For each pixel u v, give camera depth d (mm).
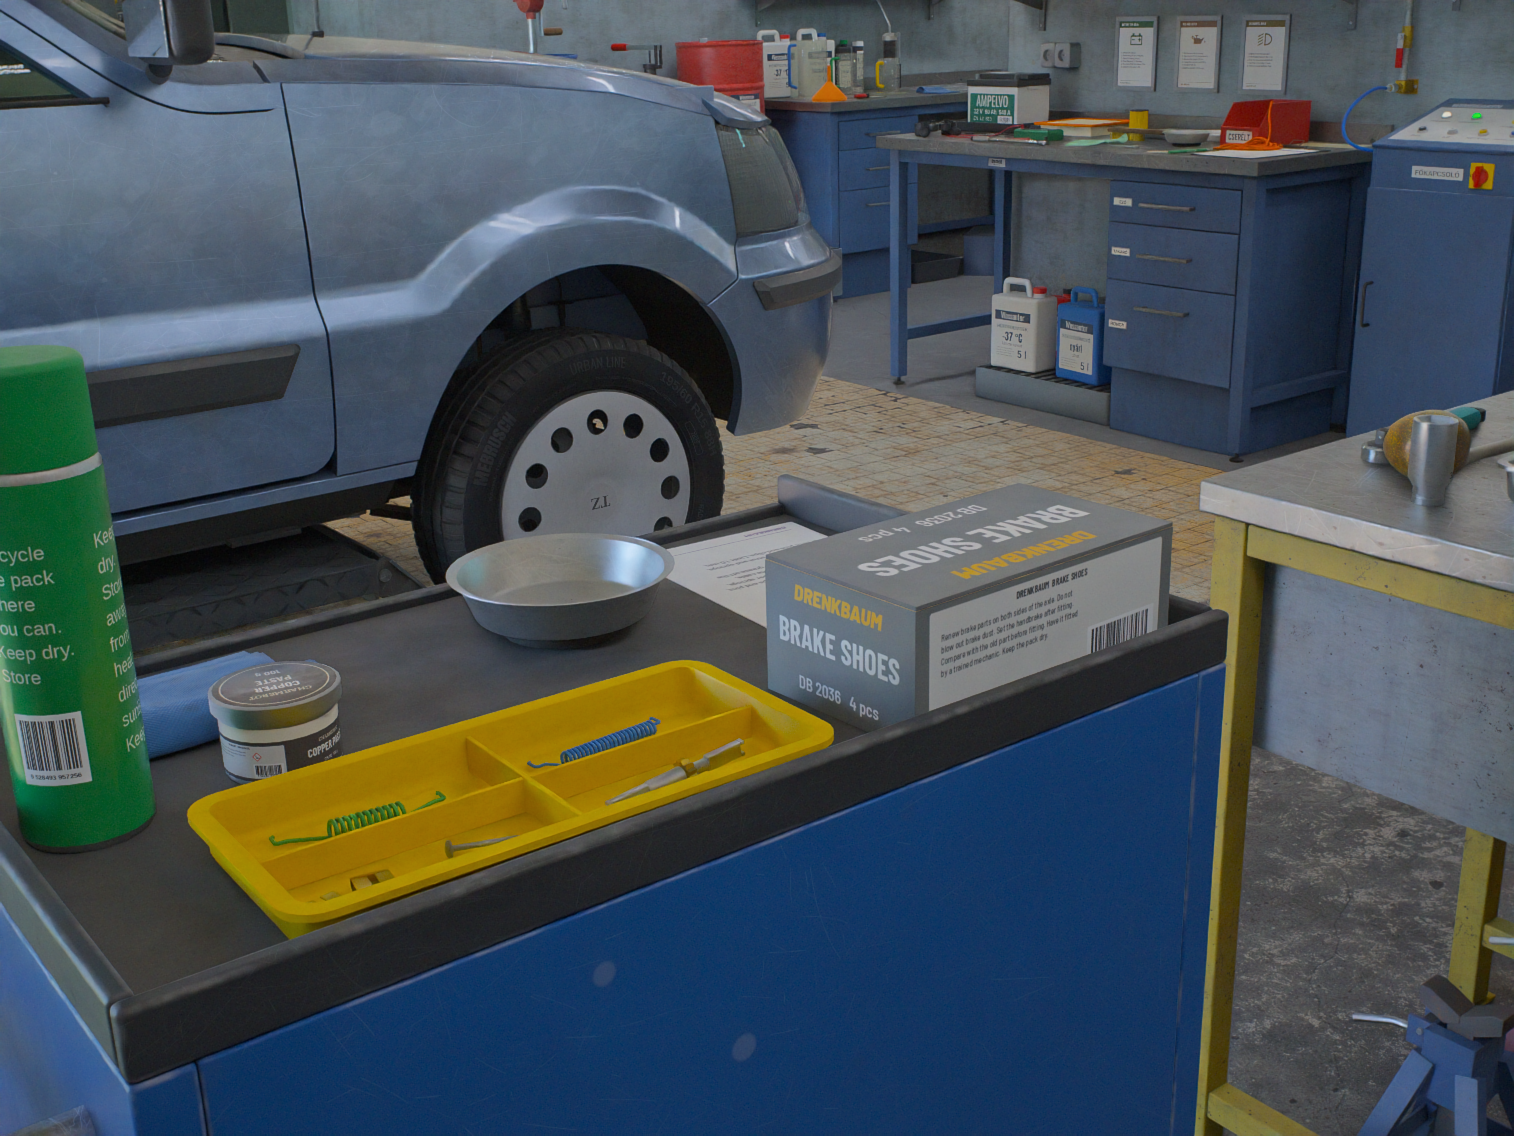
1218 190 4865
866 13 8390
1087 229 6072
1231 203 4839
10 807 891
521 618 1057
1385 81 5035
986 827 942
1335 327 5232
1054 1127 1053
